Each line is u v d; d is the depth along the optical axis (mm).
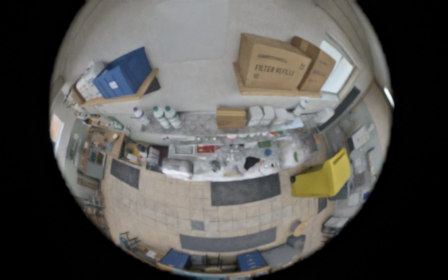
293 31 340
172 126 795
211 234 882
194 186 1653
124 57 363
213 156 1321
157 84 600
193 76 595
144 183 1483
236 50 472
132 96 356
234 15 320
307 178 1130
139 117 651
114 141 1244
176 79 600
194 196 1505
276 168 1168
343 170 511
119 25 213
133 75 334
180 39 376
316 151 1230
